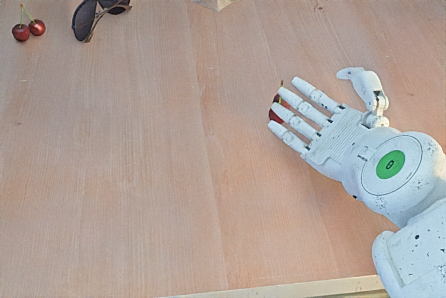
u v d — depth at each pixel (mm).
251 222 671
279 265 628
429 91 851
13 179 717
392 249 447
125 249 642
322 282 618
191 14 1000
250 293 615
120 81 862
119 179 718
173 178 720
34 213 678
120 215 677
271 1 1034
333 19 992
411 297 412
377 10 1015
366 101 598
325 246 647
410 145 478
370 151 513
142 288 606
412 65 897
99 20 984
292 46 932
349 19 992
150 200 694
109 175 723
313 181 719
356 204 692
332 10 1013
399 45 937
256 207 687
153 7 1016
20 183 712
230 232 660
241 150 757
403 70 888
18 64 891
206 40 942
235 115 808
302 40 945
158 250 641
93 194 700
